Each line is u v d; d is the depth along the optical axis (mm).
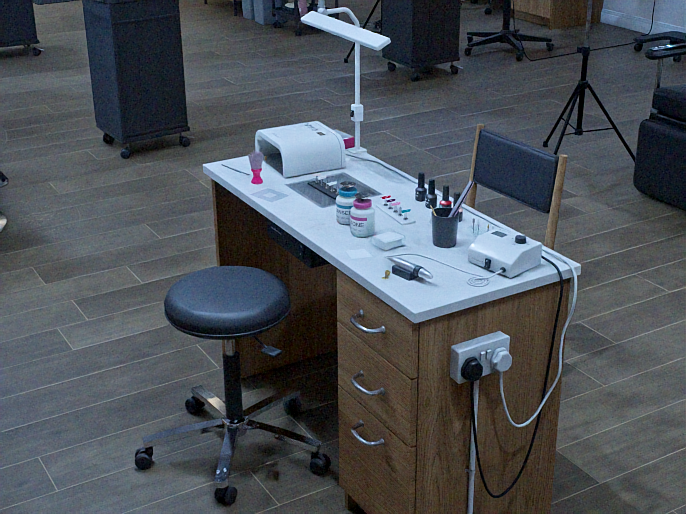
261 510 2922
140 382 3541
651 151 4889
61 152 5705
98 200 5059
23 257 4468
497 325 2495
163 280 4253
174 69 5562
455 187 5174
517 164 3335
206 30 8383
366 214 2689
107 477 3066
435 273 2519
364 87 6831
